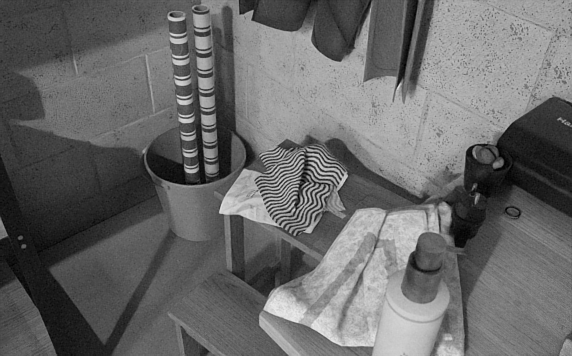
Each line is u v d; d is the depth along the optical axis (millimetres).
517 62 964
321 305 639
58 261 1689
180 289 1629
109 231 1788
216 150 1648
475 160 811
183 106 1491
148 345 1489
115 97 1611
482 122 1068
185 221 1696
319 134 1471
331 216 1165
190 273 1674
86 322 1534
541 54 926
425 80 1131
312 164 1243
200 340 1234
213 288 1325
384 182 1351
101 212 1794
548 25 901
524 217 803
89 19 1437
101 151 1671
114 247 1739
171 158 1798
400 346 525
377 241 724
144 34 1566
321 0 1187
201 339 1228
